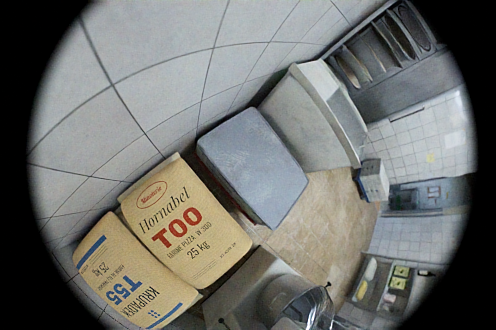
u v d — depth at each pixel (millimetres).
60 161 105
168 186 438
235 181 601
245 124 693
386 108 826
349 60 828
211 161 574
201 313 605
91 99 108
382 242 1661
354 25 471
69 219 192
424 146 985
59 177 114
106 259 255
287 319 315
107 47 77
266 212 631
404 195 2632
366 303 992
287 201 699
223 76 349
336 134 555
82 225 286
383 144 1481
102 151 200
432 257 697
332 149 623
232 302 512
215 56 246
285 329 270
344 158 597
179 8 100
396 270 982
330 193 1472
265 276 603
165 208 415
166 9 91
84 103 101
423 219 1235
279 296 440
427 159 999
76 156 137
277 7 186
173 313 290
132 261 305
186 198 456
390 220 1853
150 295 280
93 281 194
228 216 554
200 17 133
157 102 245
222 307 500
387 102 793
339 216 1479
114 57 95
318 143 668
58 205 131
